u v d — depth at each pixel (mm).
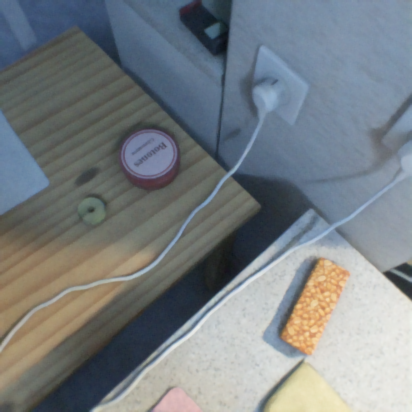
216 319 475
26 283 587
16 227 619
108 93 716
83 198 639
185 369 454
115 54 1699
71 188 645
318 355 462
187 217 629
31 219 624
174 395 441
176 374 452
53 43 757
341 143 488
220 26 616
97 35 1736
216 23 618
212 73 625
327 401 439
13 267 595
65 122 691
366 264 503
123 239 614
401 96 373
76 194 641
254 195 822
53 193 641
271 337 468
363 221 564
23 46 998
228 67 577
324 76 435
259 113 529
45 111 699
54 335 560
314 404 437
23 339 557
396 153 414
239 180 832
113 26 823
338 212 602
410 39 329
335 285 478
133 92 717
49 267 596
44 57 744
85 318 569
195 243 614
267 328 472
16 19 933
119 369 1236
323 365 458
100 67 737
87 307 575
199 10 641
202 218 629
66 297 580
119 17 765
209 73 633
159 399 442
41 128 686
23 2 1801
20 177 650
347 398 445
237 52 534
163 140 636
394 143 407
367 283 494
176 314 1301
